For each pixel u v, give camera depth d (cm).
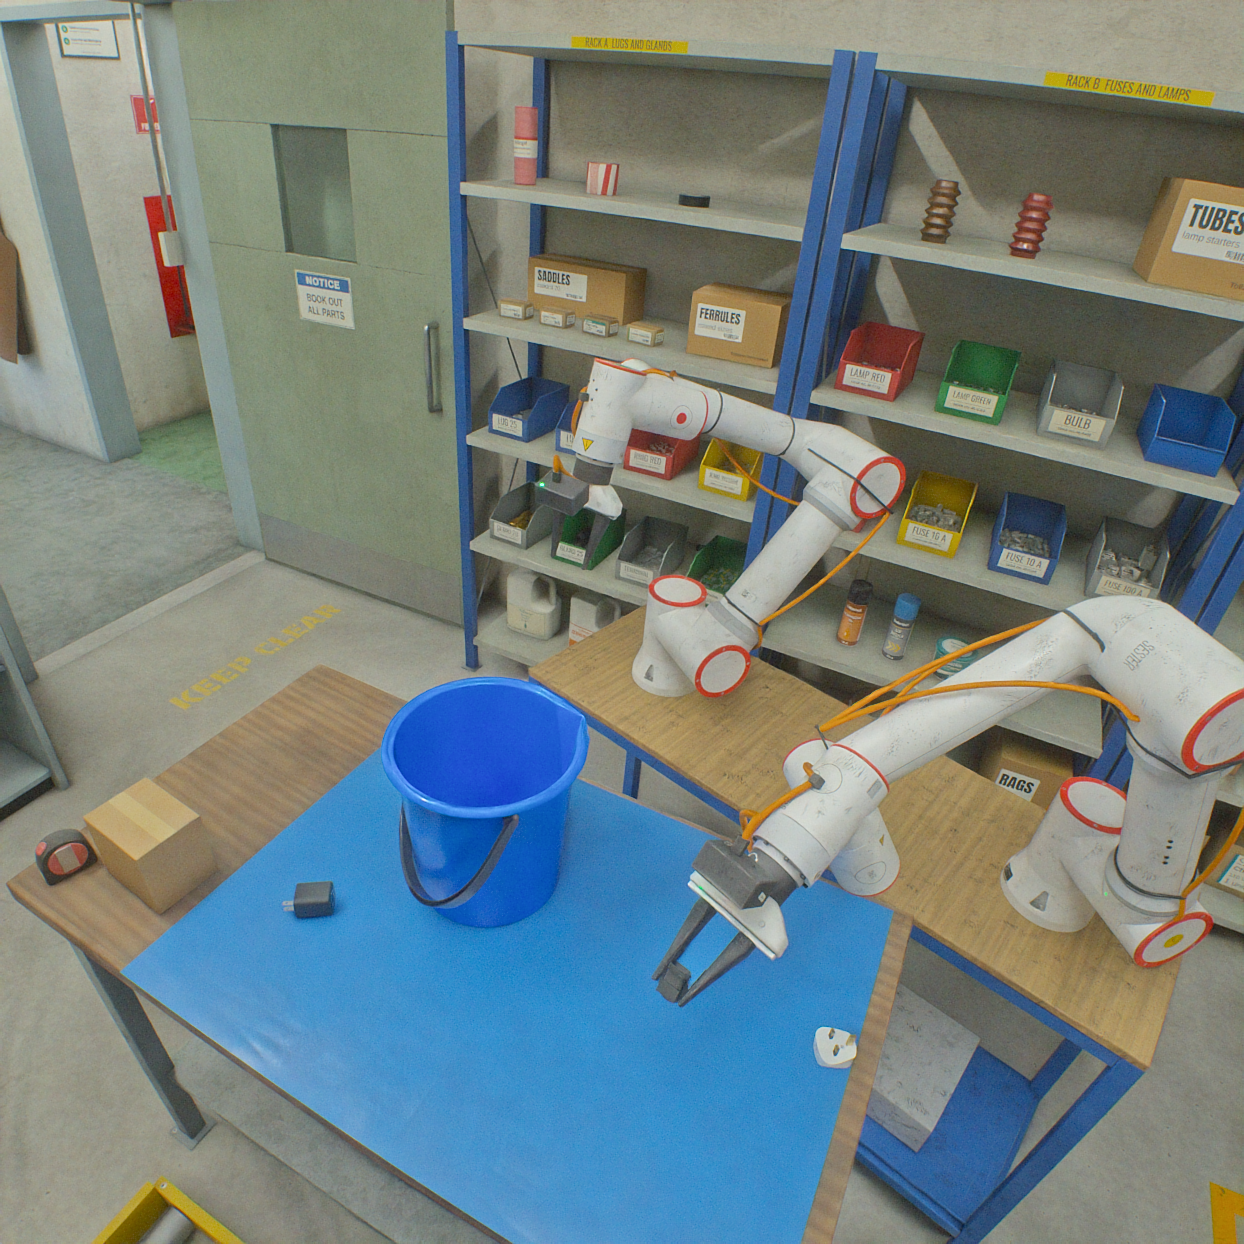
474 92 238.5
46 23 323.7
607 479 119.2
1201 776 80.8
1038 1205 158.3
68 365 404.2
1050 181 184.9
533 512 288.1
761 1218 82.7
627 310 232.2
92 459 431.8
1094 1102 110.2
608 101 222.4
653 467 229.2
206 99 249.1
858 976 108.8
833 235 172.9
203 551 356.4
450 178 207.8
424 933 109.3
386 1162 85.8
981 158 189.1
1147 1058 102.8
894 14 182.5
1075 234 187.7
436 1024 98.4
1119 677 83.9
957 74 148.3
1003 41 175.6
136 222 425.3
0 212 371.5
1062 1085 180.8
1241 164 166.2
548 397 247.2
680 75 210.7
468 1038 97.3
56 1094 160.9
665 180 226.2
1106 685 87.0
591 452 115.5
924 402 192.4
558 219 246.6
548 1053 96.6
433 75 215.0
